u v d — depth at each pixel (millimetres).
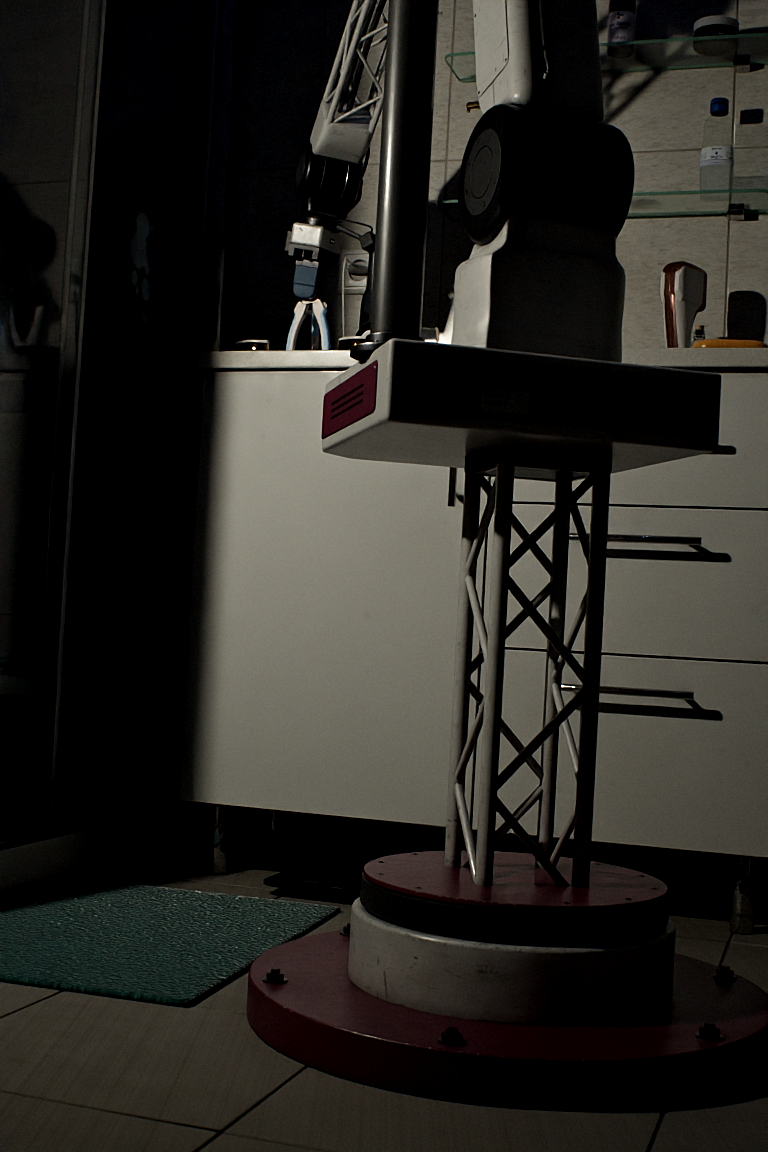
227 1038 1417
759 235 2395
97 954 1703
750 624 2029
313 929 1948
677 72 2448
